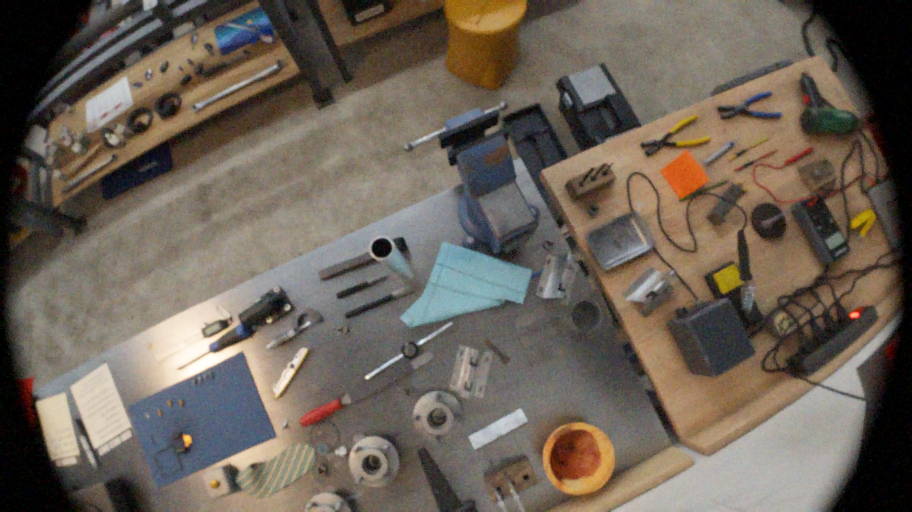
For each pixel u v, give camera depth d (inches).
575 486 29.07
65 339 71.19
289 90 78.96
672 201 34.96
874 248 33.25
